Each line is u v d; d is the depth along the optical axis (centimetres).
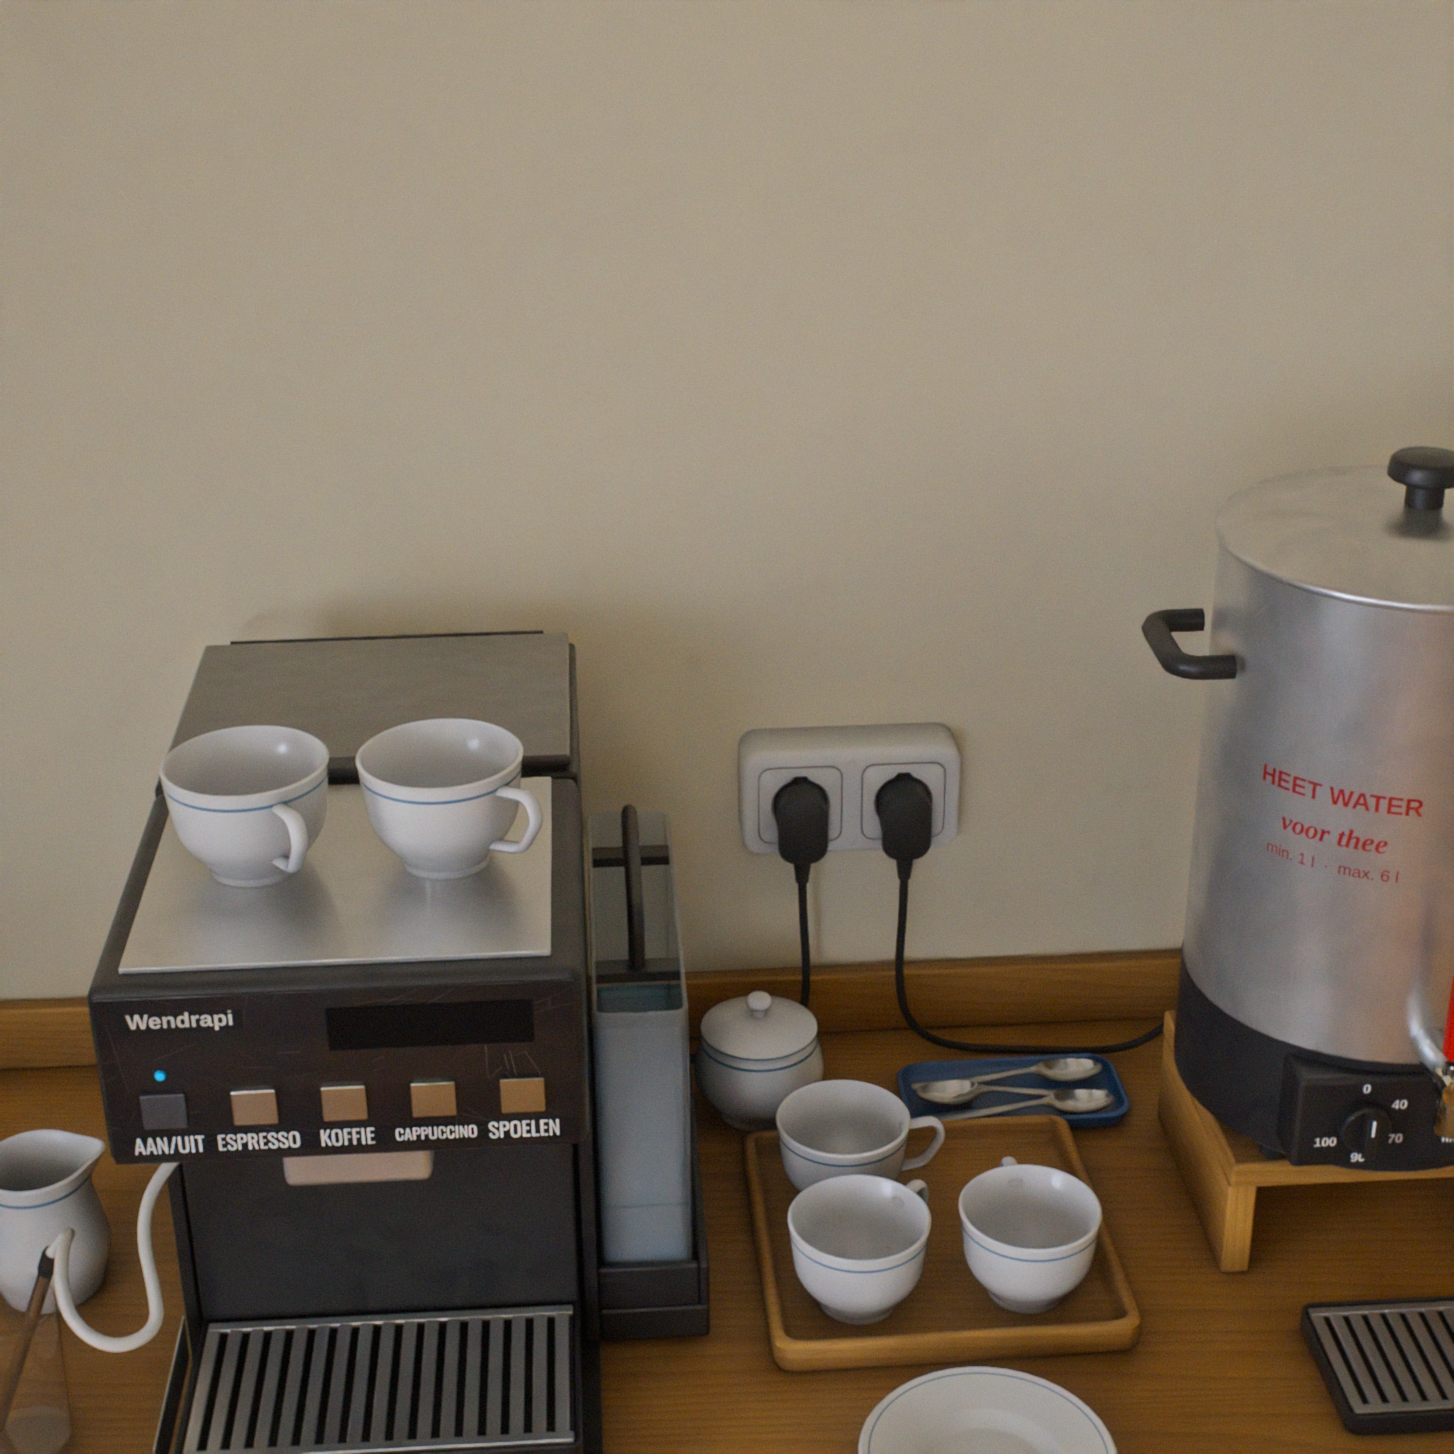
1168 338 150.3
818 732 159.7
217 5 137.5
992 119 143.5
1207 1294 142.2
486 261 145.2
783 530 154.2
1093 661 159.8
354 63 139.5
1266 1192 151.4
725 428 150.9
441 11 138.5
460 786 115.8
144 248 143.4
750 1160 151.5
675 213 144.7
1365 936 131.1
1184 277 148.6
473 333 147.1
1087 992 169.1
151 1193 120.7
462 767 123.8
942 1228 147.4
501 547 153.4
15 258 143.1
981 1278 138.7
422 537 152.7
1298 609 125.9
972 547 155.6
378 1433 125.2
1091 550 156.3
